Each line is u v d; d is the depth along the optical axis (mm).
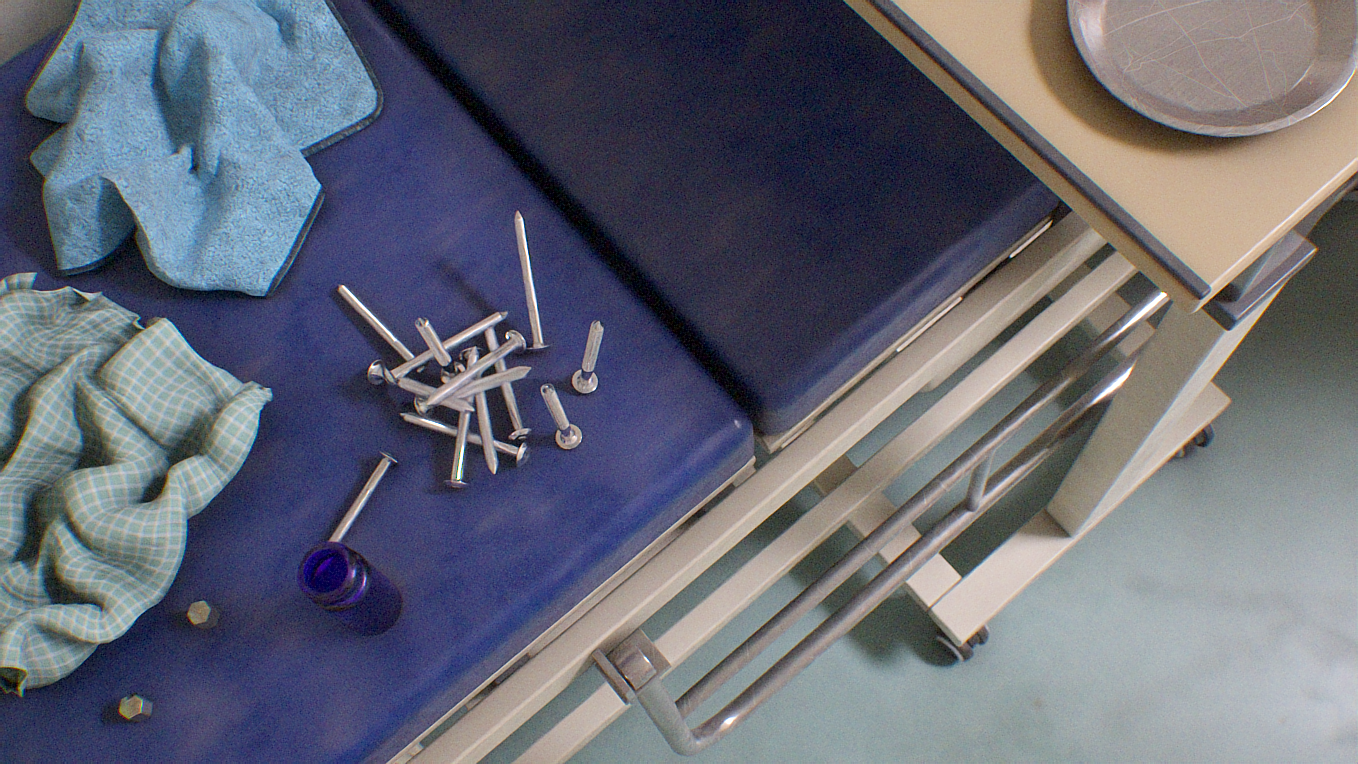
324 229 917
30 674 786
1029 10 732
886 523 1132
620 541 839
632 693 895
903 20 728
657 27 959
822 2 958
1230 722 1535
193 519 849
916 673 1576
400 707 803
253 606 827
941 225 890
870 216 895
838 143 916
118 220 905
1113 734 1538
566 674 894
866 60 938
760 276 885
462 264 901
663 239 899
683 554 909
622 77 946
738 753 1556
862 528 1527
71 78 919
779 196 905
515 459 850
